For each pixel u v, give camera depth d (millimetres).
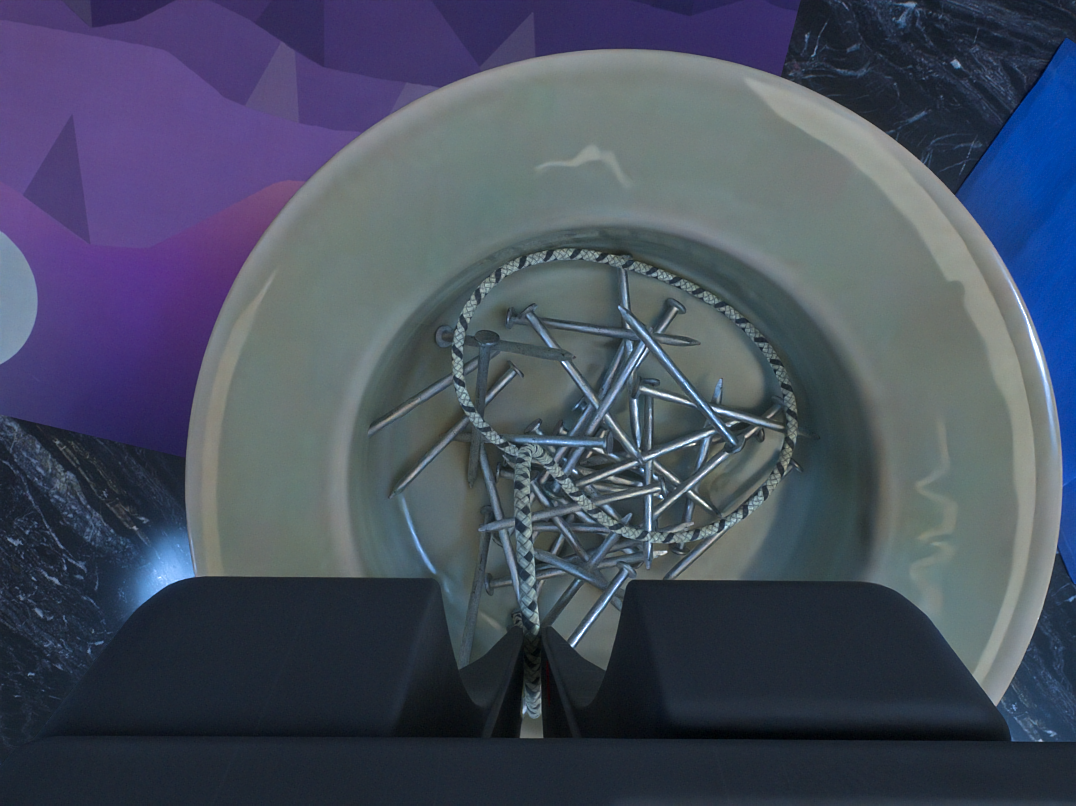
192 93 255
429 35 250
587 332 218
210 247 262
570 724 69
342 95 254
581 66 155
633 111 159
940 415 169
